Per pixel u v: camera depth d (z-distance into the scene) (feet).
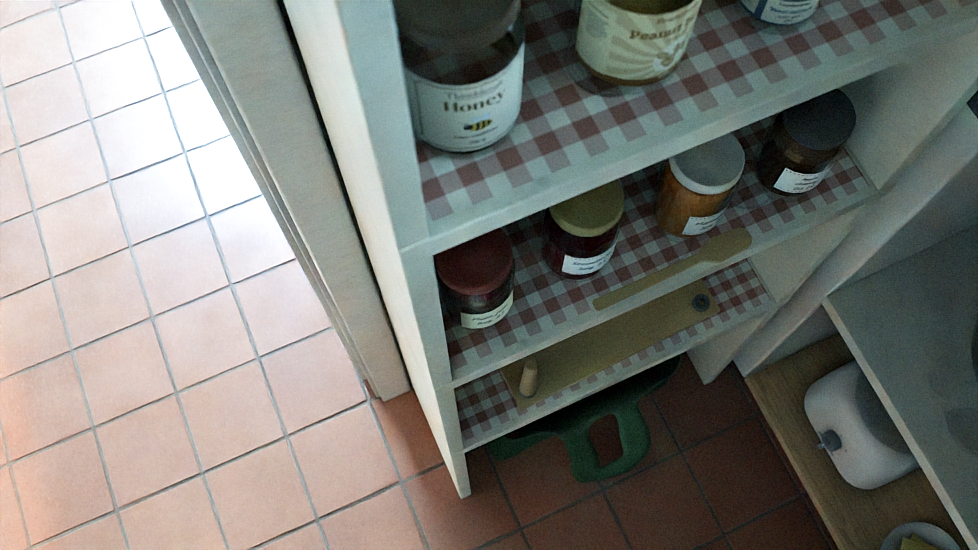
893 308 3.603
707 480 4.757
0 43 5.794
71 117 5.578
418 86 1.399
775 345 4.393
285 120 2.200
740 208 2.666
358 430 4.839
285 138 2.268
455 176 1.581
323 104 1.963
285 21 1.941
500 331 2.508
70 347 5.004
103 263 5.197
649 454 4.808
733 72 1.674
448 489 4.724
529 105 1.640
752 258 3.733
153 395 4.897
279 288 5.150
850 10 1.736
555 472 4.765
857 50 1.700
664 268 2.575
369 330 3.789
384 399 4.849
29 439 4.792
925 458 3.369
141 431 4.819
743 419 4.894
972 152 2.557
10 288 5.129
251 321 5.071
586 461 4.399
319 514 4.665
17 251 5.219
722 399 4.929
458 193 1.568
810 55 1.692
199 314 5.083
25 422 4.828
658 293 2.583
